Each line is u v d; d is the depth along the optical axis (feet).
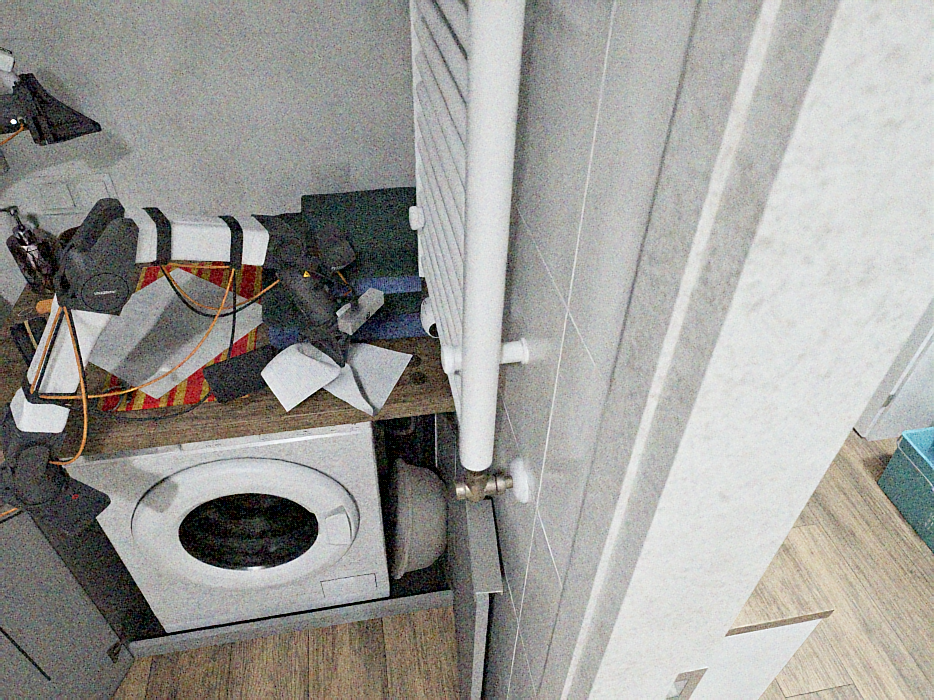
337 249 3.387
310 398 3.722
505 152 1.729
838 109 0.833
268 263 3.129
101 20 3.741
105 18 3.739
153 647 5.417
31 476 2.927
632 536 1.546
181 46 3.905
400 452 6.237
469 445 2.509
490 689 4.518
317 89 4.215
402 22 4.049
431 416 6.428
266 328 4.189
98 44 3.817
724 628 1.998
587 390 1.812
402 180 4.743
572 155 1.734
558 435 2.150
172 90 4.055
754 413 1.229
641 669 1.984
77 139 4.138
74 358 2.814
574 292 1.835
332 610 5.655
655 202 1.199
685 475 1.324
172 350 3.978
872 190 0.930
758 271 0.991
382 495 6.795
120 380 3.591
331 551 5.044
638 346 1.342
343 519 4.765
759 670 3.503
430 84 2.532
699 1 1.057
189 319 4.211
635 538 1.529
